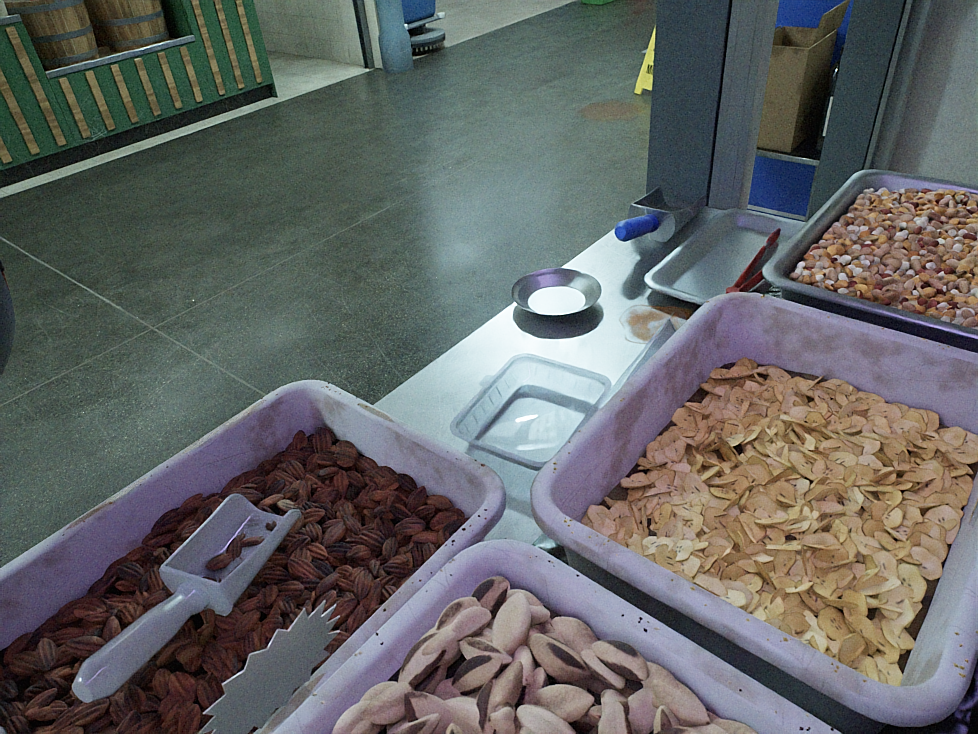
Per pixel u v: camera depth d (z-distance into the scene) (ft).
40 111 12.621
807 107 7.456
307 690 1.572
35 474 6.599
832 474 1.895
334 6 17.390
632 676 1.309
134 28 13.596
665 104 3.947
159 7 13.858
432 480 2.217
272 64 18.587
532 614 1.437
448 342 7.799
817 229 2.790
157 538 2.141
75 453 6.792
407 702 1.295
